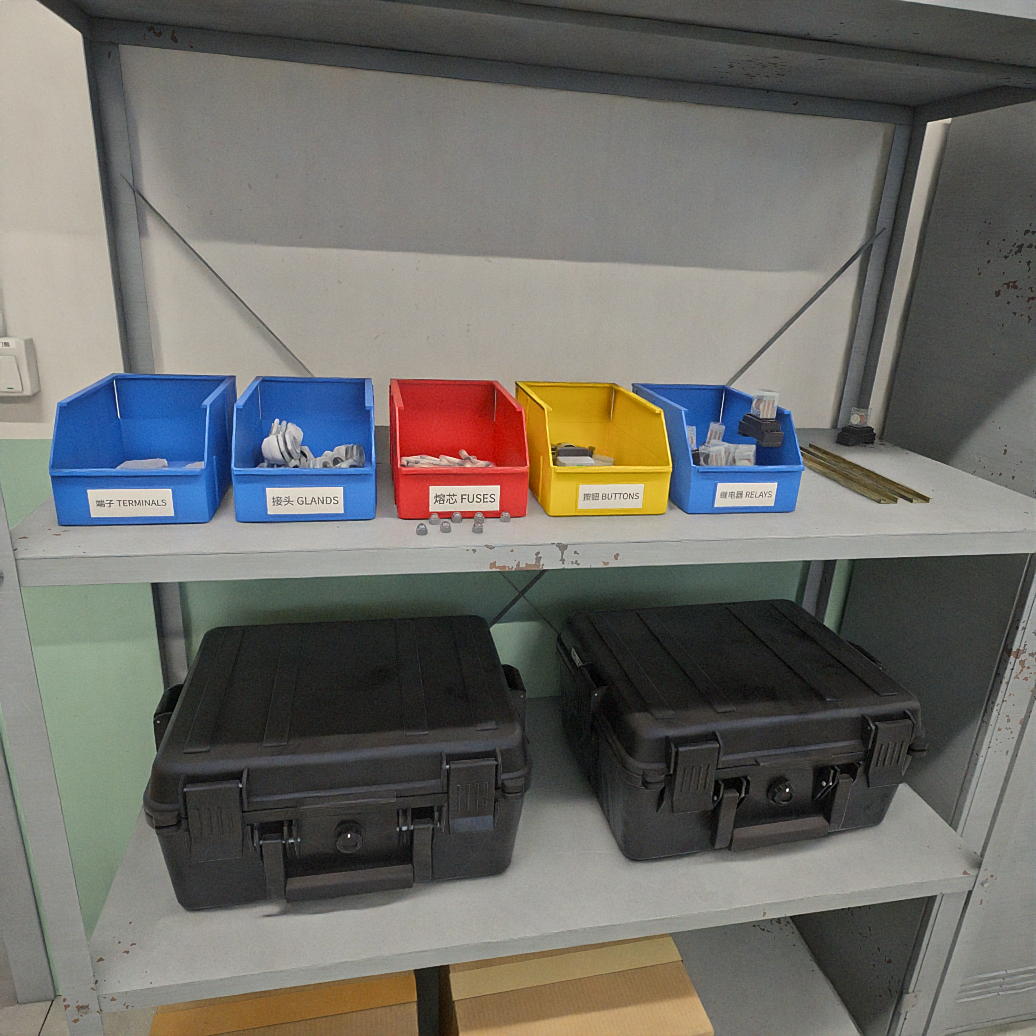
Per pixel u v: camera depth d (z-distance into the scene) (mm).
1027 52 942
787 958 1645
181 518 803
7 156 1077
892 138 1326
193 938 975
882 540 904
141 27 1035
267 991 1215
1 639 728
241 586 1362
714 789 1083
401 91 1149
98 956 943
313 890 984
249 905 1027
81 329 1170
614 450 1104
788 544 878
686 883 1104
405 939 990
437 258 1241
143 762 1441
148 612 1344
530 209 1244
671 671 1192
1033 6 726
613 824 1158
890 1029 1514
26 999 1556
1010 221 1196
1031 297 1161
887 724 1104
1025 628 1198
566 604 1512
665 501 914
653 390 1114
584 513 897
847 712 1114
